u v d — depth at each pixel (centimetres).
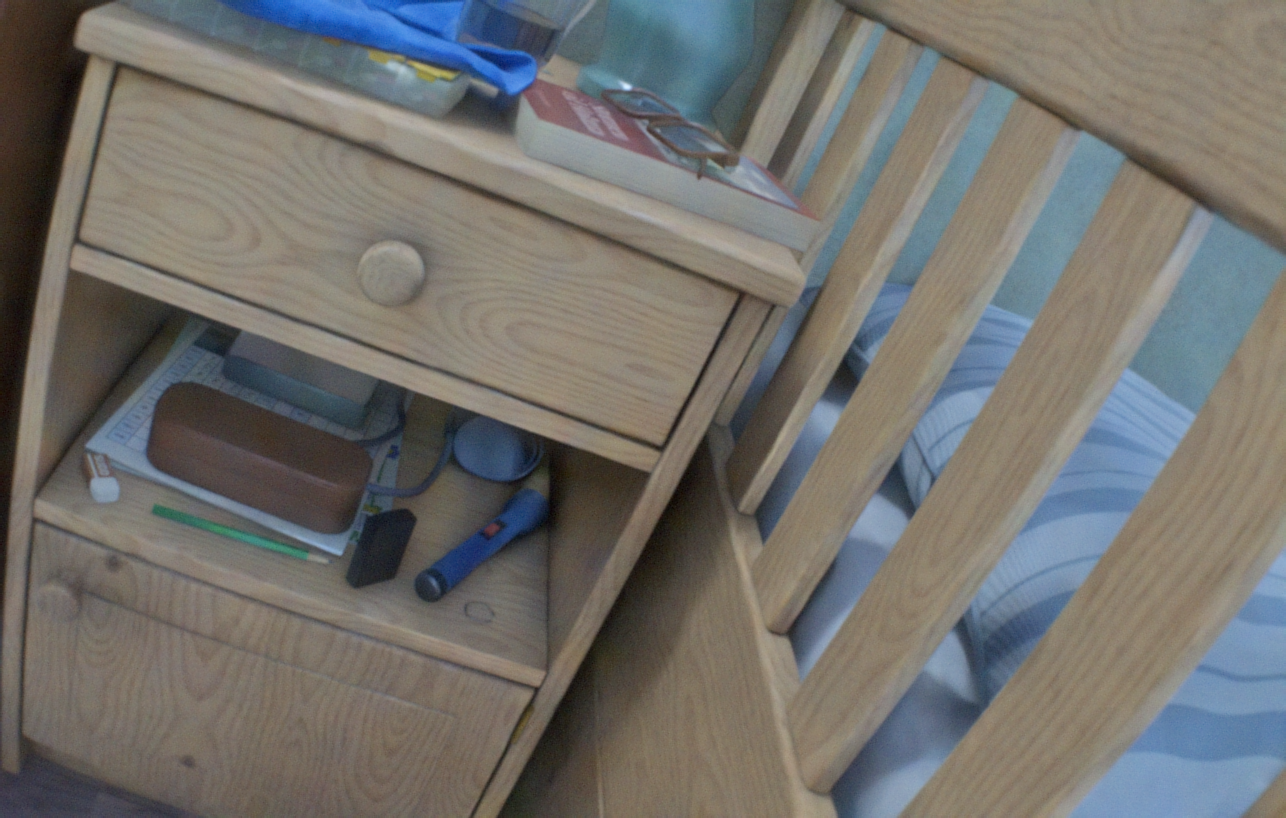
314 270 55.8
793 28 82.5
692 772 54.8
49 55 51.3
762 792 46.7
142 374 79.1
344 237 55.0
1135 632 28.8
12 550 63.7
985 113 92.2
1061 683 31.2
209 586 66.0
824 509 52.1
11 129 50.2
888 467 49.3
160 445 68.2
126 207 53.2
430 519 79.9
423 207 54.5
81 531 63.4
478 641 70.4
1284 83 27.5
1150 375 106.8
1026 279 100.7
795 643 55.8
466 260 56.1
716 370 60.0
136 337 78.2
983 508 39.0
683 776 55.7
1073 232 98.4
